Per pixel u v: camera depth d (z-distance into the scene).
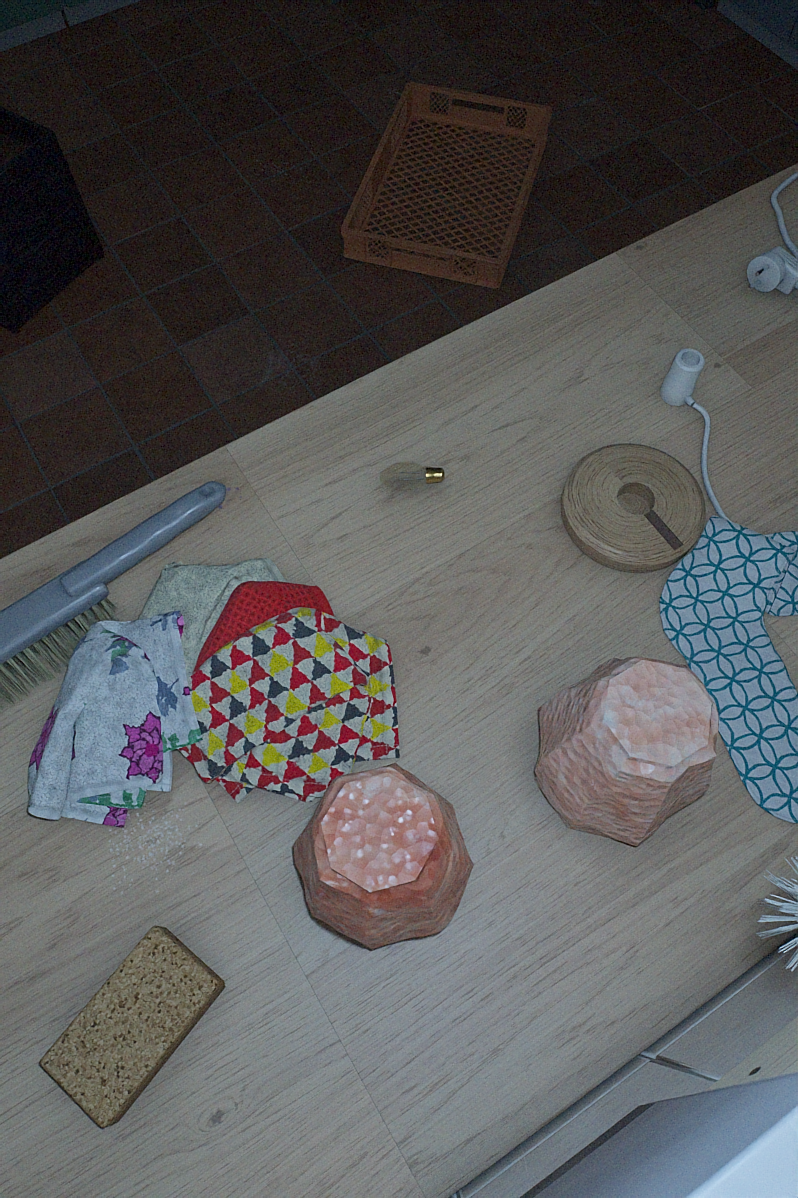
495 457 0.752
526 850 0.608
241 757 0.622
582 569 0.704
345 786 0.479
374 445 0.759
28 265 1.912
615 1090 0.517
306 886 0.537
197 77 2.400
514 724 0.648
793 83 2.368
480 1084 0.545
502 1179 0.493
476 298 2.023
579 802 0.553
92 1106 0.516
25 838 0.614
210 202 2.178
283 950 0.581
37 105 2.359
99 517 0.730
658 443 0.757
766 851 0.605
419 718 0.650
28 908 0.593
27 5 2.357
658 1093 0.458
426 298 2.026
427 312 2.006
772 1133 0.110
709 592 0.690
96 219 2.154
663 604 0.687
